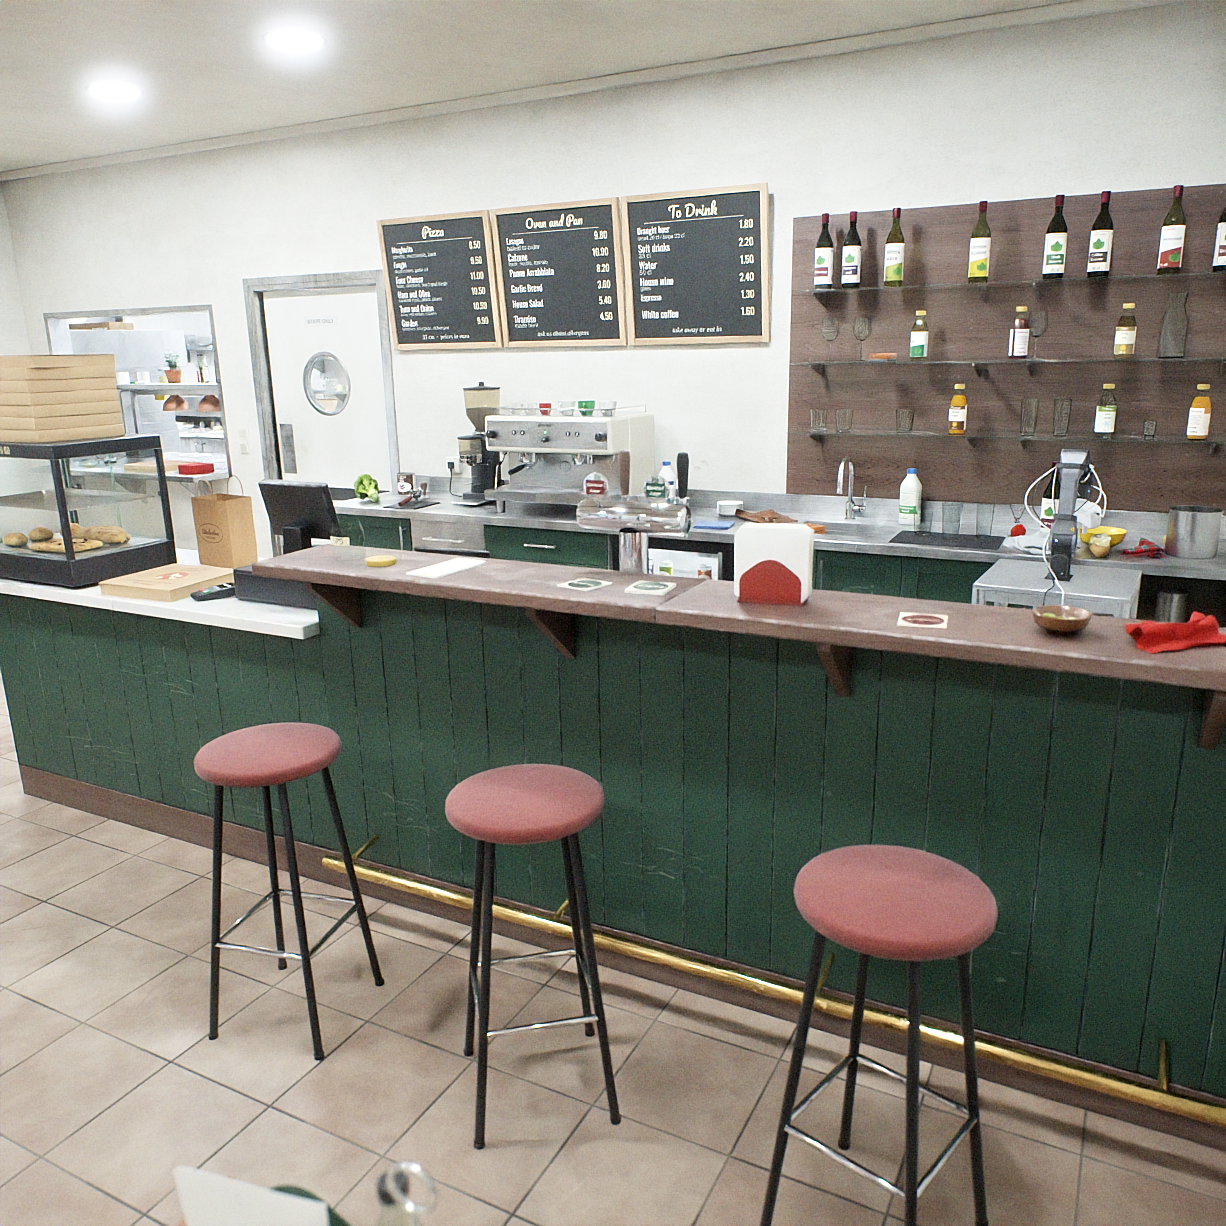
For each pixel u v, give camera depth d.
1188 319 3.837
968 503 4.374
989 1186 2.054
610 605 2.275
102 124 5.421
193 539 6.793
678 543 4.445
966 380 4.258
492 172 5.083
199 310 6.252
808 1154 2.143
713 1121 2.240
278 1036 2.547
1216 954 2.044
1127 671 1.802
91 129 5.535
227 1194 0.967
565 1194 2.055
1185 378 3.888
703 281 4.662
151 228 6.275
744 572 2.229
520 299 5.137
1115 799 2.062
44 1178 2.121
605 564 4.629
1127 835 2.068
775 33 4.067
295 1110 2.297
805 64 4.273
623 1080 2.370
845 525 4.487
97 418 3.609
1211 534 3.582
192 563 3.883
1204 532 3.578
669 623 2.215
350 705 3.028
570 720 2.660
